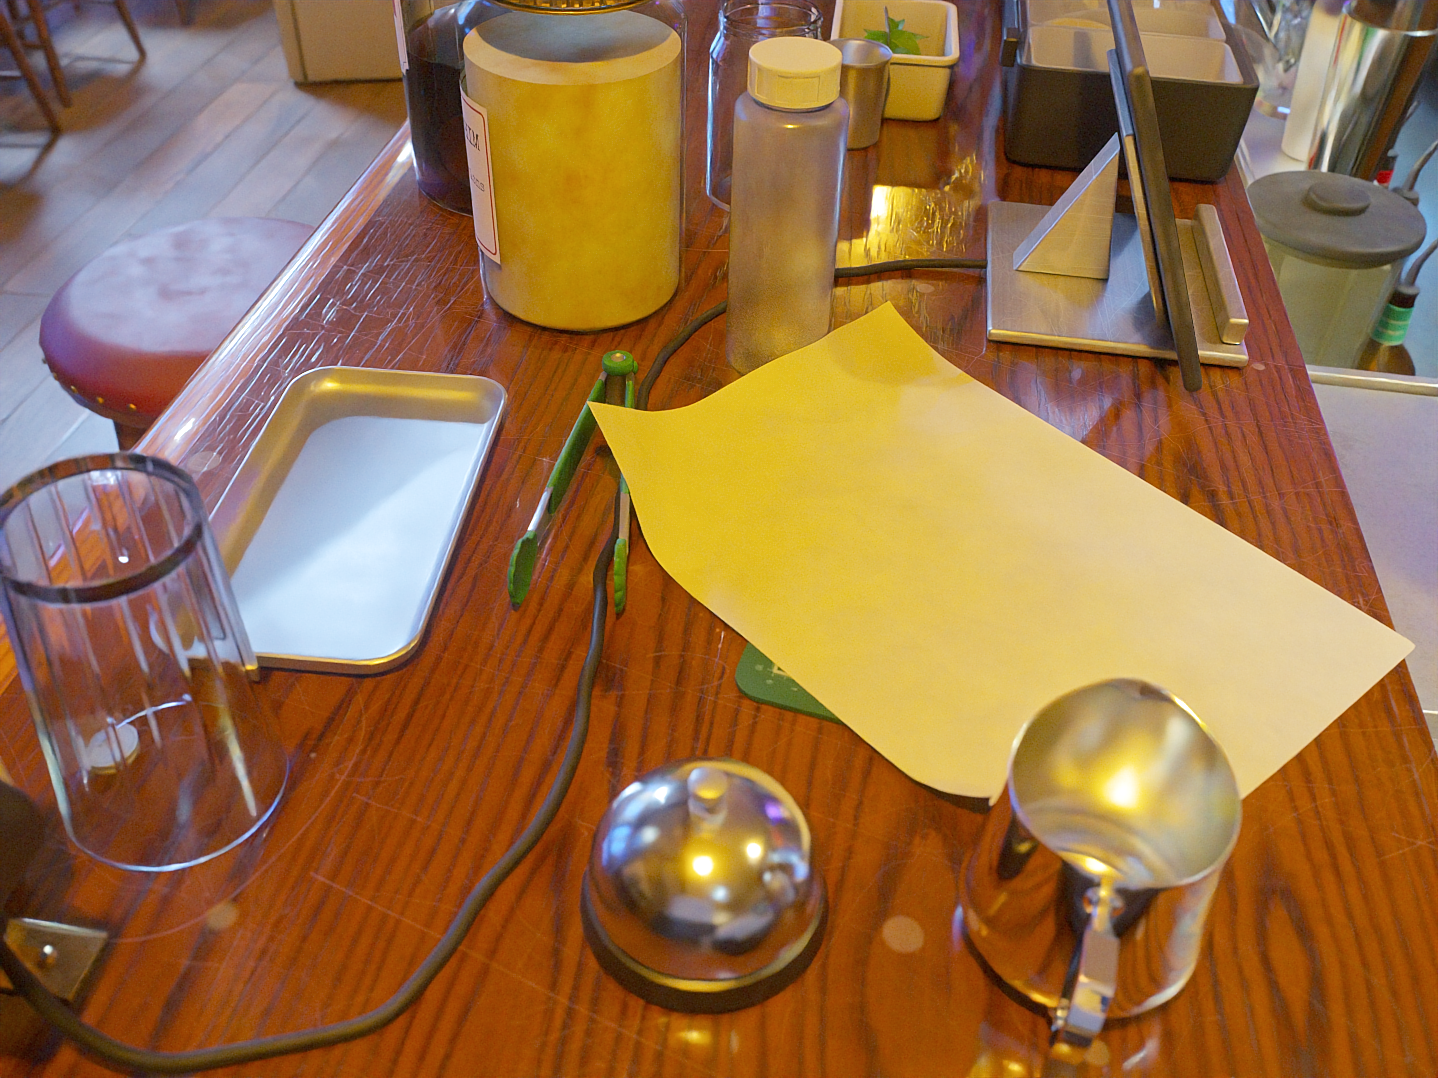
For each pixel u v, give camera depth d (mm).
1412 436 933
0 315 2608
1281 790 482
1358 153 1196
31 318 2603
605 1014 407
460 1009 407
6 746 480
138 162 3148
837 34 924
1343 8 1165
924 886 446
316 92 3496
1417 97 3696
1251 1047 404
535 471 614
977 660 523
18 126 3287
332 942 423
